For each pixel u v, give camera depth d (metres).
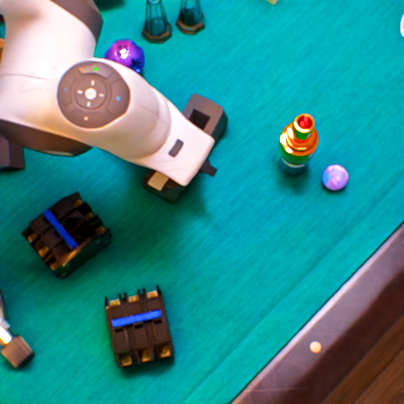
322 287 1.085
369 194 1.168
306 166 1.181
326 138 1.194
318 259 1.138
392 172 1.178
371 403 1.806
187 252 1.140
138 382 1.085
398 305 1.085
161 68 1.228
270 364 1.053
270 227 1.152
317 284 1.086
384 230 1.109
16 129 0.856
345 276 1.089
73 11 0.861
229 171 1.178
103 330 1.106
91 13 0.876
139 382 1.085
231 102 1.211
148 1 1.160
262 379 1.048
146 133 0.864
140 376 1.087
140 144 0.885
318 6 1.262
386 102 1.213
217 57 1.234
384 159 1.184
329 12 1.259
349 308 1.076
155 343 1.038
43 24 0.851
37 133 0.853
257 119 1.203
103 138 0.822
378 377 1.823
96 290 1.123
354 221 1.155
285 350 1.059
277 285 1.126
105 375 1.087
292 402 1.040
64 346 1.099
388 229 1.110
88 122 0.800
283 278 1.129
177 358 1.095
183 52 1.237
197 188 1.169
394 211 1.118
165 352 1.061
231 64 1.231
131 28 1.249
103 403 1.076
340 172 1.140
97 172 1.176
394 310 1.083
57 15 0.853
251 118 1.204
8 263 1.134
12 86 0.854
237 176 1.175
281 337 1.064
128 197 1.165
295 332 1.066
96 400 1.077
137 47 1.187
